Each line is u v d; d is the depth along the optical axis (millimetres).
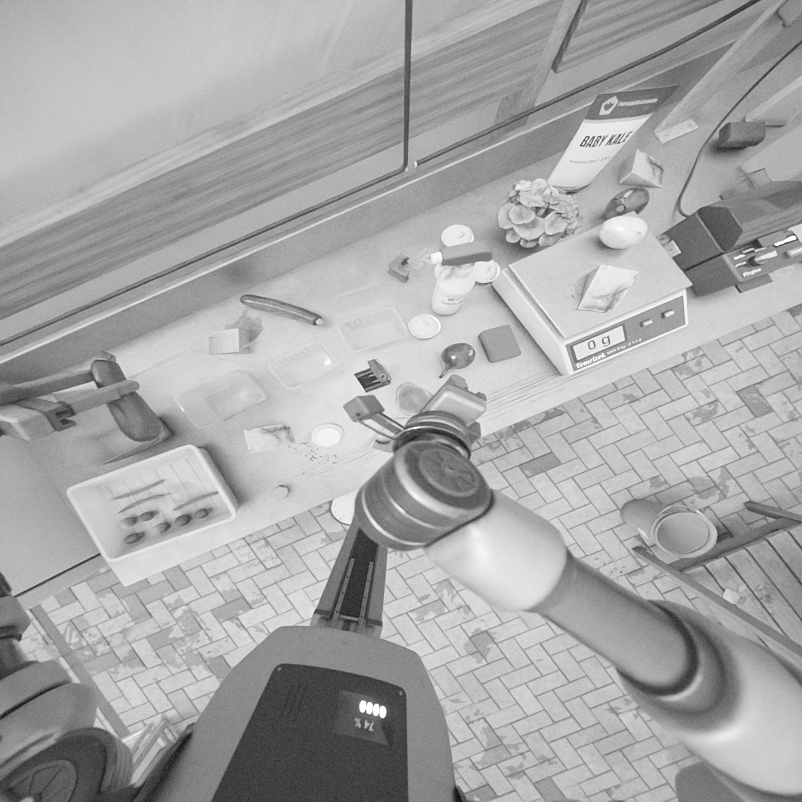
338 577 729
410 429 221
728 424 1473
